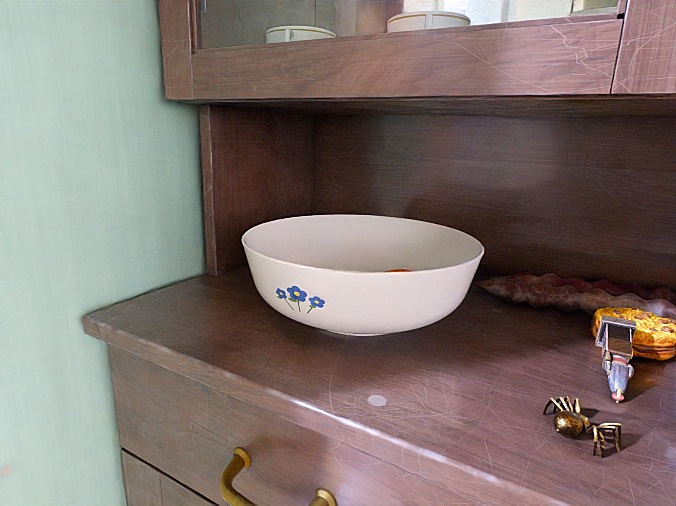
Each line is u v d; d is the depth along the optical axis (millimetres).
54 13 404
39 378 444
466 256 474
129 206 501
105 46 449
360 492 335
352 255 579
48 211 426
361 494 335
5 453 428
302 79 396
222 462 416
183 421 434
